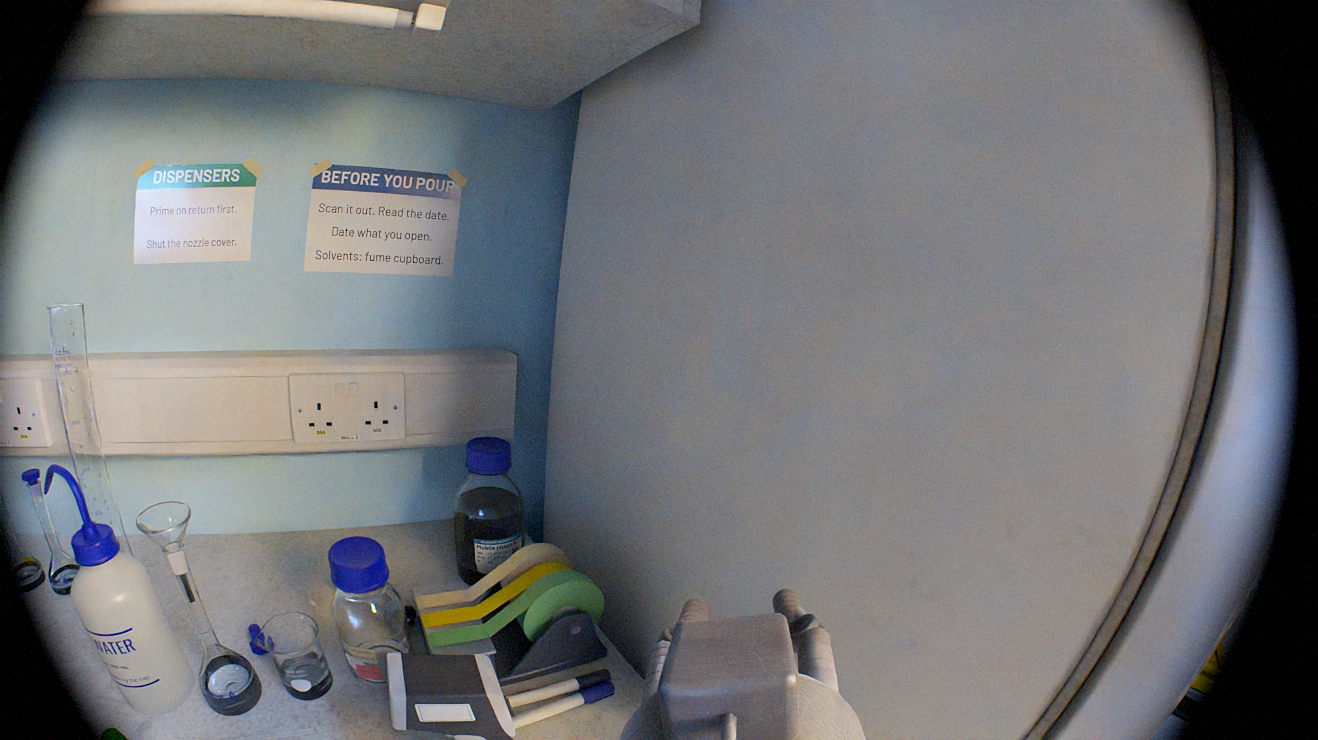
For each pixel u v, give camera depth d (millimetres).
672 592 407
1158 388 115
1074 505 146
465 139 543
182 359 365
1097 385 140
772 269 311
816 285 280
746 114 321
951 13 175
